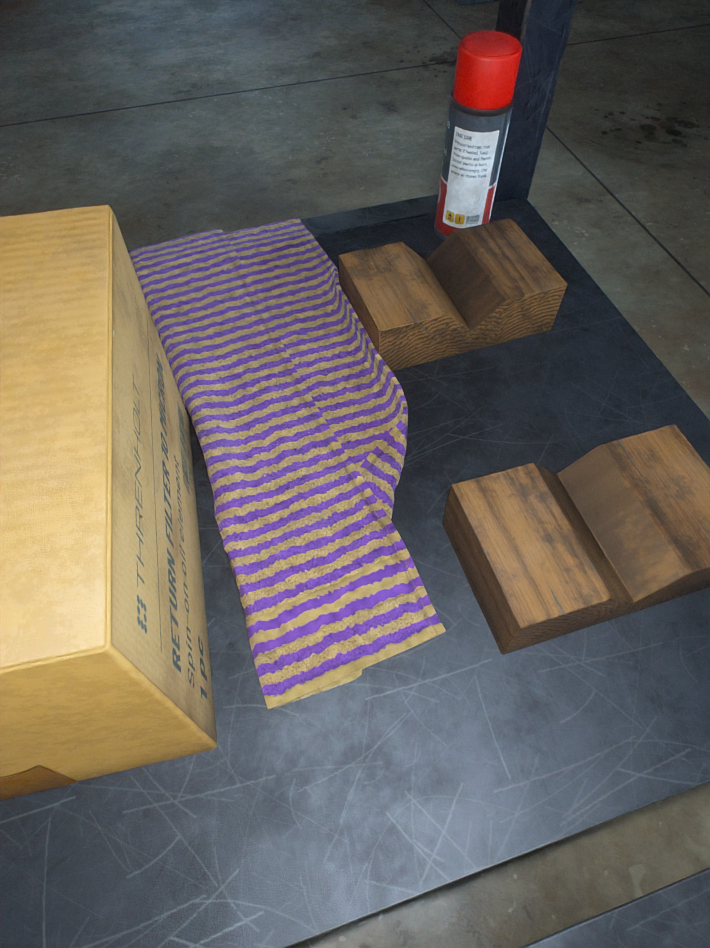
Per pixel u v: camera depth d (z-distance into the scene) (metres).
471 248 0.622
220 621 0.460
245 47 1.499
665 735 0.416
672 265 1.026
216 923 0.357
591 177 1.176
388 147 1.236
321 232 0.745
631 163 1.205
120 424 0.307
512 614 0.404
